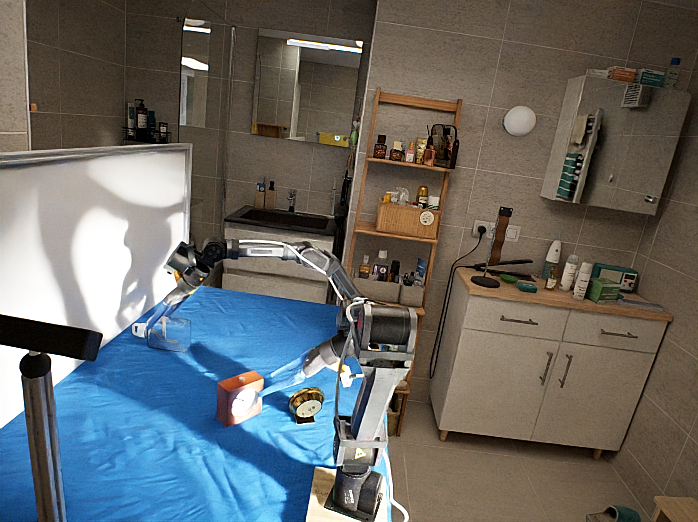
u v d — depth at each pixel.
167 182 1.546
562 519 1.811
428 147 2.084
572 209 2.190
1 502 0.739
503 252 2.265
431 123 2.100
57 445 0.451
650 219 2.163
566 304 1.907
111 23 2.384
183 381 1.167
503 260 2.277
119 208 1.259
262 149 2.696
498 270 2.210
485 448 2.201
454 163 2.001
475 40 1.990
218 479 0.866
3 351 0.887
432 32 1.987
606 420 2.080
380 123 2.108
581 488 2.003
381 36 2.000
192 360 1.272
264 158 2.711
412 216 2.008
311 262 1.296
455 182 2.174
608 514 1.847
